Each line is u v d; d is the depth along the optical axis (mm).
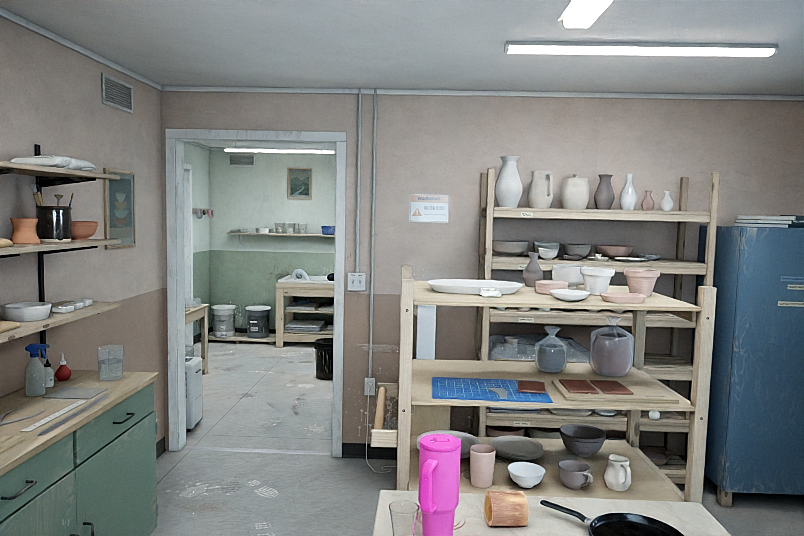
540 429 4002
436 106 3991
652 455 3901
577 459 2211
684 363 3808
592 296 2021
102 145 3345
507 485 1985
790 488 3567
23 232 2427
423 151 4020
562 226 4027
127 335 3686
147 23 2681
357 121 4020
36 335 2815
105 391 2689
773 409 3530
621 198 3781
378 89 3979
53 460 2187
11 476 1963
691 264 3567
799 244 3444
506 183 3741
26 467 2037
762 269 3464
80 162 2671
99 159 3318
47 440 2125
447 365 2297
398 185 4046
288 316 8089
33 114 2752
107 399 2579
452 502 1469
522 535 1558
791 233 3440
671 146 3955
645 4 2300
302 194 7987
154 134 3980
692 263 3643
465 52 3039
